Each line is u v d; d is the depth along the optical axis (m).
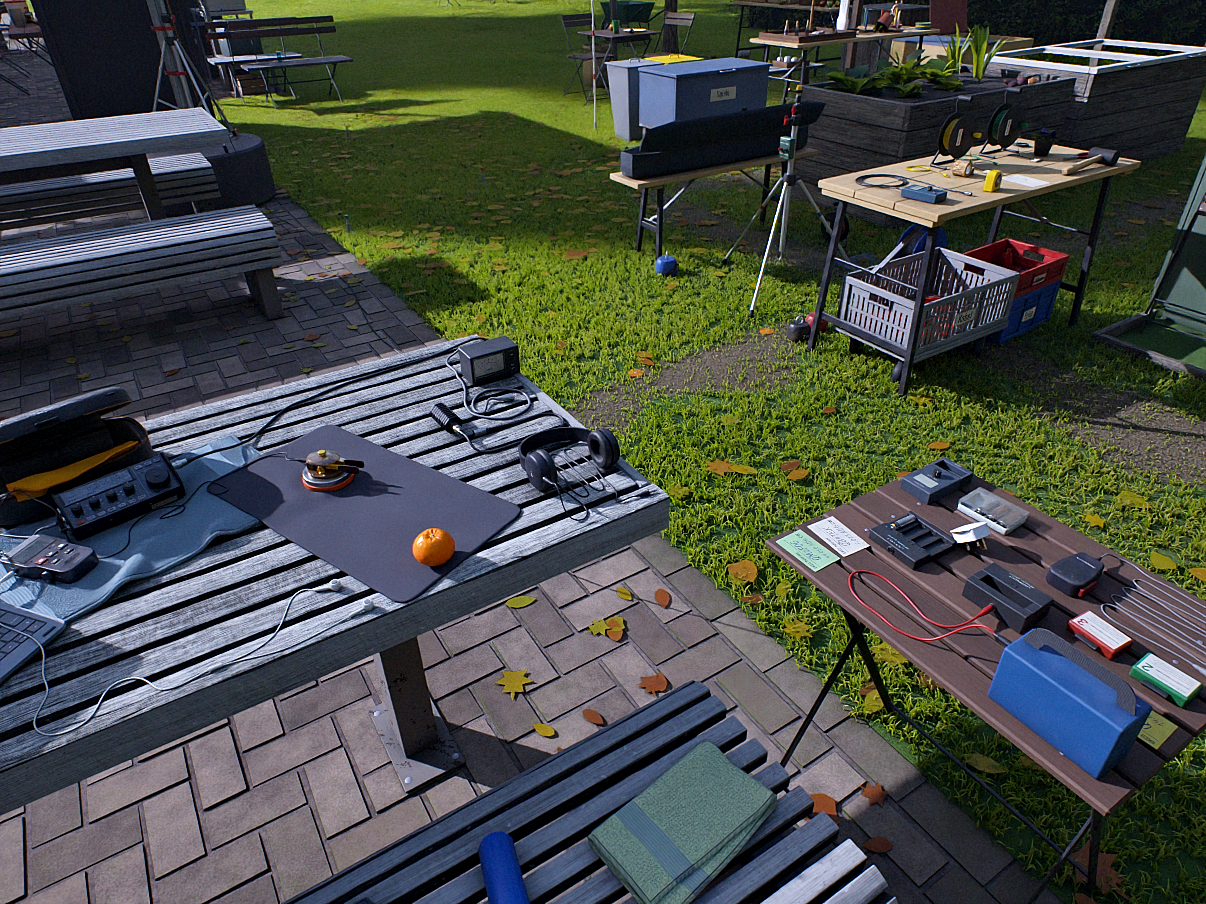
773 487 2.594
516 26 15.980
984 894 1.501
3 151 3.632
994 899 1.497
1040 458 2.725
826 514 1.361
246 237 3.596
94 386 3.301
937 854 1.568
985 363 3.325
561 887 1.096
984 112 4.768
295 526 1.258
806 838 1.134
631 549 2.369
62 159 3.686
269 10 20.671
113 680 1.005
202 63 10.782
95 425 1.348
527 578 1.218
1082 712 0.915
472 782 1.725
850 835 1.604
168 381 3.330
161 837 1.628
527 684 1.943
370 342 3.611
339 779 1.733
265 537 1.241
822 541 1.301
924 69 5.308
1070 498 2.532
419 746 1.771
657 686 1.927
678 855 1.096
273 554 1.206
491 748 1.793
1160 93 5.726
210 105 7.491
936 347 3.113
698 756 1.215
